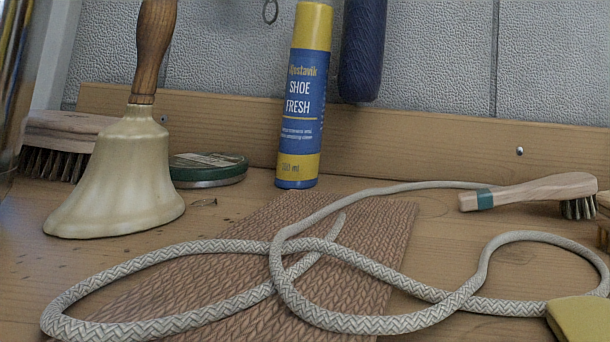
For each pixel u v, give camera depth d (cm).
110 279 19.7
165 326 15.6
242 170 39.5
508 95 47.7
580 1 49.5
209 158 40.2
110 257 22.6
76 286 18.2
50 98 47.0
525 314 19.9
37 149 35.9
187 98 46.6
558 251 28.9
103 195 25.9
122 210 25.9
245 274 21.0
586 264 27.1
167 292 18.8
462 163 45.0
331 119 46.0
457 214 35.2
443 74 48.1
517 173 44.7
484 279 22.2
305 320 17.2
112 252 23.2
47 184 33.8
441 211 35.7
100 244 24.0
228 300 17.4
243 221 28.1
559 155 45.0
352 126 45.8
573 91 47.7
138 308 17.4
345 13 42.6
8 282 19.4
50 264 21.3
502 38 48.8
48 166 35.0
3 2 25.5
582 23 49.0
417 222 32.4
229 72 48.5
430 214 34.6
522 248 28.9
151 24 29.5
